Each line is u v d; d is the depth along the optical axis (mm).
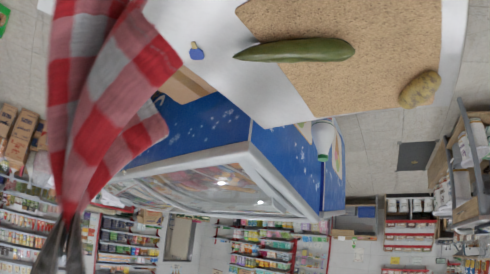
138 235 4805
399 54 211
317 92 351
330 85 324
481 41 421
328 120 733
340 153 1567
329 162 1241
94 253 3853
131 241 4864
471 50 512
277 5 193
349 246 4227
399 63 226
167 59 78
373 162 2299
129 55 71
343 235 3888
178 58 80
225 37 261
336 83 315
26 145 1720
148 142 173
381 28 182
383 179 2808
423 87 223
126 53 71
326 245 4555
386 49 212
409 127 1426
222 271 6138
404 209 3257
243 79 355
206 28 245
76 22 66
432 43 165
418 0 119
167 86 674
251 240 5473
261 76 341
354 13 176
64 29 64
